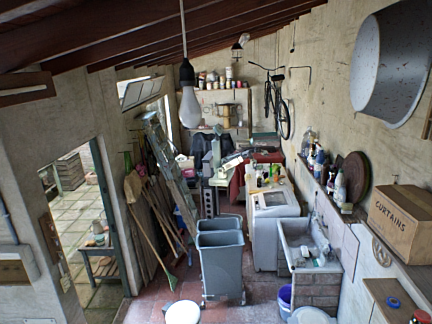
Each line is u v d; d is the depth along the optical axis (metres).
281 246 3.405
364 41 1.508
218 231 3.097
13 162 1.563
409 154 1.489
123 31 1.159
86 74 2.378
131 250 3.260
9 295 1.920
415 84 1.372
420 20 1.303
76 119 2.205
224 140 5.706
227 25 2.222
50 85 1.434
